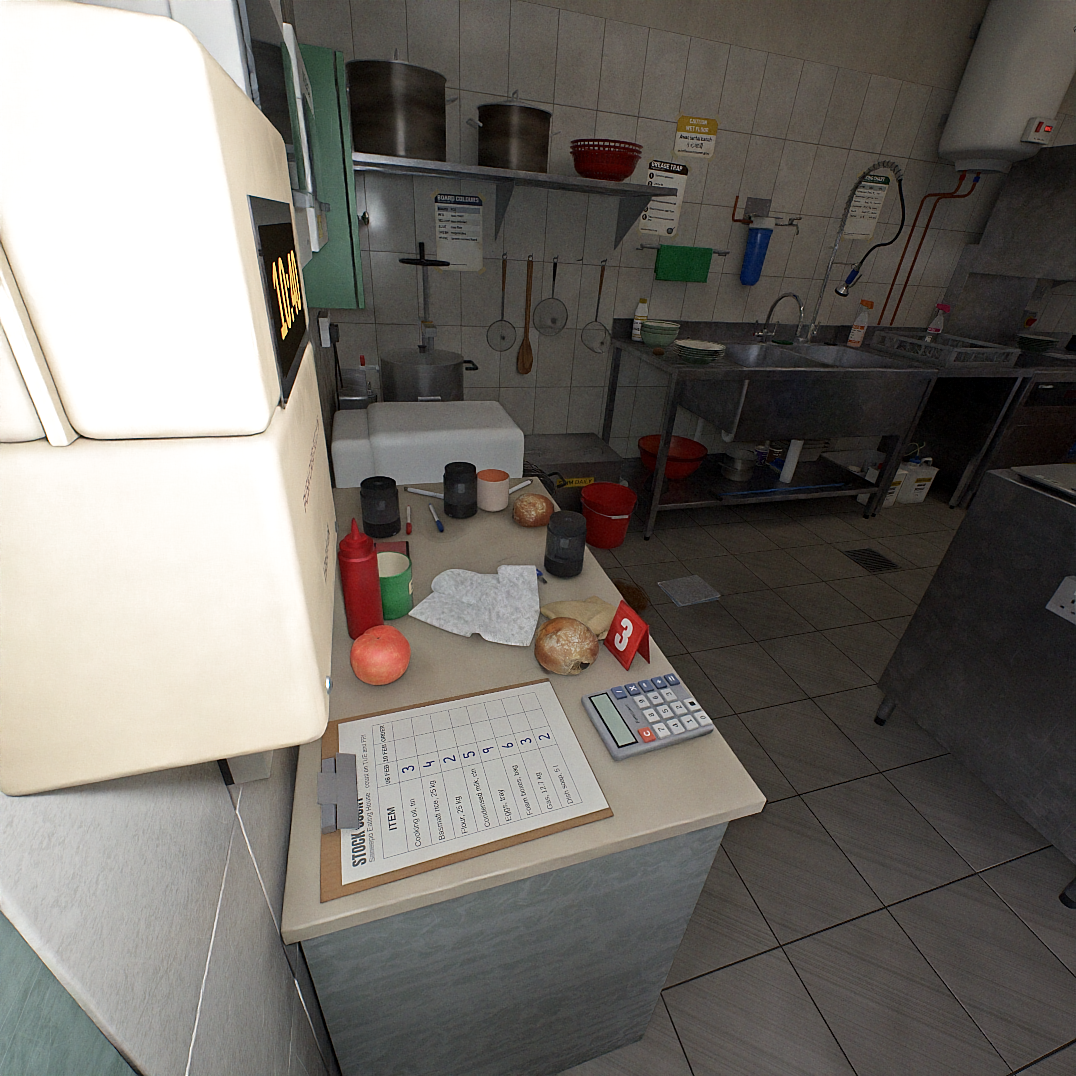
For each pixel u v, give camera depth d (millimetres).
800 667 1978
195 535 159
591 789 651
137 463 146
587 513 2571
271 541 168
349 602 812
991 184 3075
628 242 2648
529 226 2484
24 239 117
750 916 1230
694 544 2731
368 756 669
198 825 354
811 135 2652
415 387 1950
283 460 168
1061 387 3030
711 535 2829
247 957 429
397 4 1990
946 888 1316
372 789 631
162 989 284
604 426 3068
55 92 108
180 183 120
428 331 2240
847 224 2935
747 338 3090
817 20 2419
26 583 152
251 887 457
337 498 1280
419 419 1584
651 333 2601
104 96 110
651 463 2912
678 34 2289
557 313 2717
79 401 134
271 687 194
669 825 623
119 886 252
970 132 2590
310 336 1428
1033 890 1326
